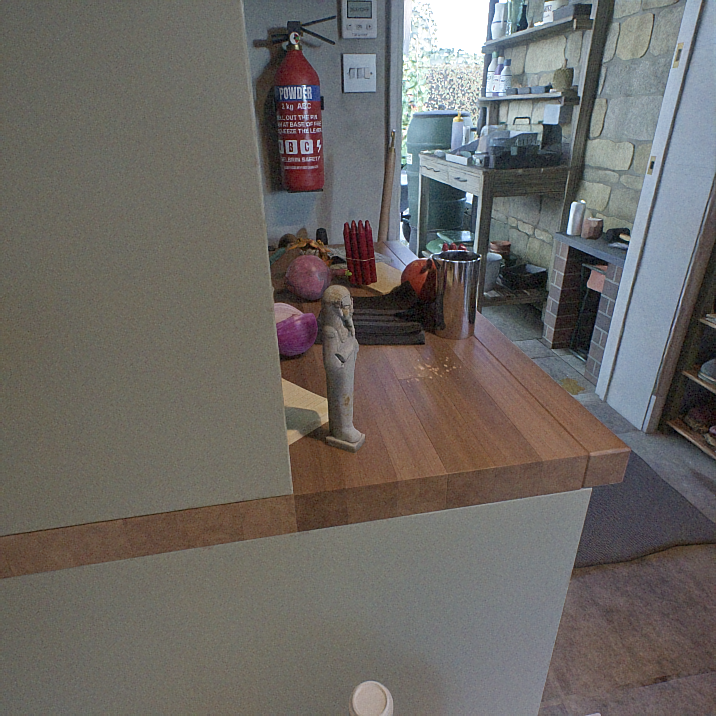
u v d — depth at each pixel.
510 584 0.496
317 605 0.459
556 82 2.544
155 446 0.354
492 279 2.895
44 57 0.247
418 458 0.435
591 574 1.397
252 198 0.292
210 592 0.427
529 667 0.569
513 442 0.453
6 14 0.237
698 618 1.275
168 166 0.277
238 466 0.375
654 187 1.790
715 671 1.159
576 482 0.449
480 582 0.487
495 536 0.461
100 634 0.425
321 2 1.183
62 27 0.243
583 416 0.489
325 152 1.329
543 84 2.892
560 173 2.617
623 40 2.253
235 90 0.267
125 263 0.296
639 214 1.889
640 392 1.978
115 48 0.250
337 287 0.387
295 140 1.198
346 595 0.460
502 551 0.472
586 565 1.415
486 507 0.442
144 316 0.312
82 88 0.255
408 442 0.456
